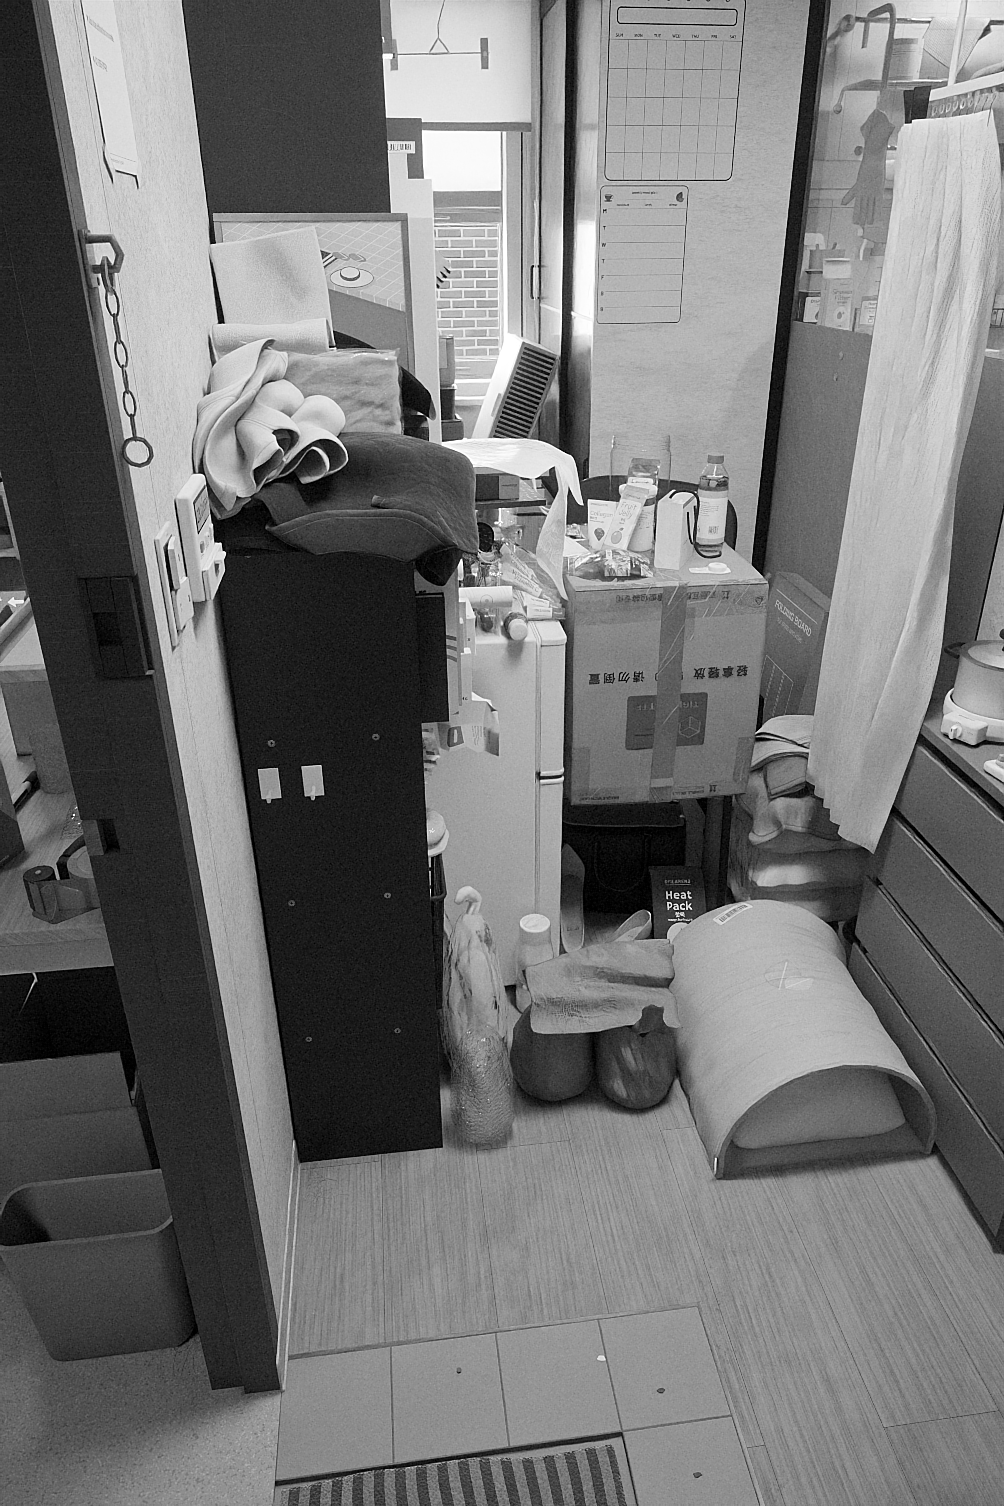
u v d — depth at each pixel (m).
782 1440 1.459
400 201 1.601
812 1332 1.602
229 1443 1.459
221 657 1.413
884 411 1.771
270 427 1.305
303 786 1.548
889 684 1.821
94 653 0.977
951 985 1.800
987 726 1.743
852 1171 1.877
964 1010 1.763
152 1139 1.636
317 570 1.401
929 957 1.870
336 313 1.596
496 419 3.392
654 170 2.659
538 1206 1.813
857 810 1.979
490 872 2.167
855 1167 1.886
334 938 1.682
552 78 3.165
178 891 1.115
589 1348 1.581
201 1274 1.409
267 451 1.290
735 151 2.665
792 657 2.811
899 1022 2.002
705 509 2.145
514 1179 1.866
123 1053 1.934
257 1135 1.459
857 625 1.929
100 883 1.111
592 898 2.569
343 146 1.531
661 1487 1.405
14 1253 1.427
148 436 1.048
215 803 1.295
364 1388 1.528
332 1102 1.844
